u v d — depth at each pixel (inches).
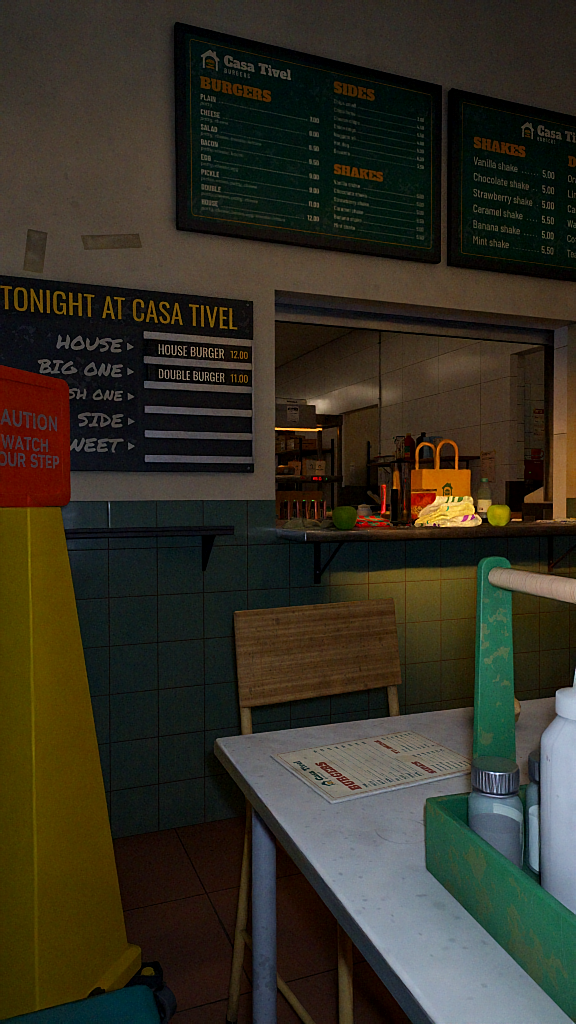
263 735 36.98
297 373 392.86
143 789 88.55
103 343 85.01
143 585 88.02
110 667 86.78
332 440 348.48
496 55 105.05
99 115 85.07
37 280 82.24
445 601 103.91
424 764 32.64
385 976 19.33
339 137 95.01
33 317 82.15
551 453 120.54
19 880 48.53
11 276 81.25
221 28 90.19
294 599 95.33
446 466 260.00
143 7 86.69
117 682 87.12
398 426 291.65
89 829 53.59
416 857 24.52
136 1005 33.11
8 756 49.65
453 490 116.99
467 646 105.44
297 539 87.22
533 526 97.28
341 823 27.04
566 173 108.64
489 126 103.48
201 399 89.46
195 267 89.57
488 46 104.52
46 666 50.84
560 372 116.14
